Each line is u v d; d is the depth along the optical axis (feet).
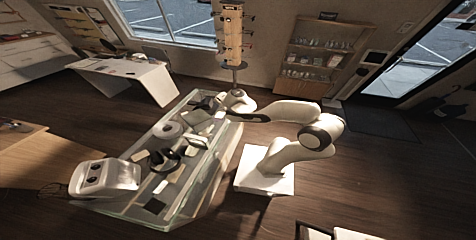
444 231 4.432
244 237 4.058
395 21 5.430
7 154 3.367
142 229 4.058
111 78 7.887
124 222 4.148
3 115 6.780
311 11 5.723
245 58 8.244
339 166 5.843
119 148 5.867
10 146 3.325
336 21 5.344
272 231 4.192
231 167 5.548
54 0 7.726
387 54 5.941
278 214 4.508
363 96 8.741
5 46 7.327
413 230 4.405
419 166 6.055
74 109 7.331
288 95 8.822
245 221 4.329
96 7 7.549
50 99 7.775
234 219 4.350
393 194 5.156
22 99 7.650
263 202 4.730
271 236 4.108
